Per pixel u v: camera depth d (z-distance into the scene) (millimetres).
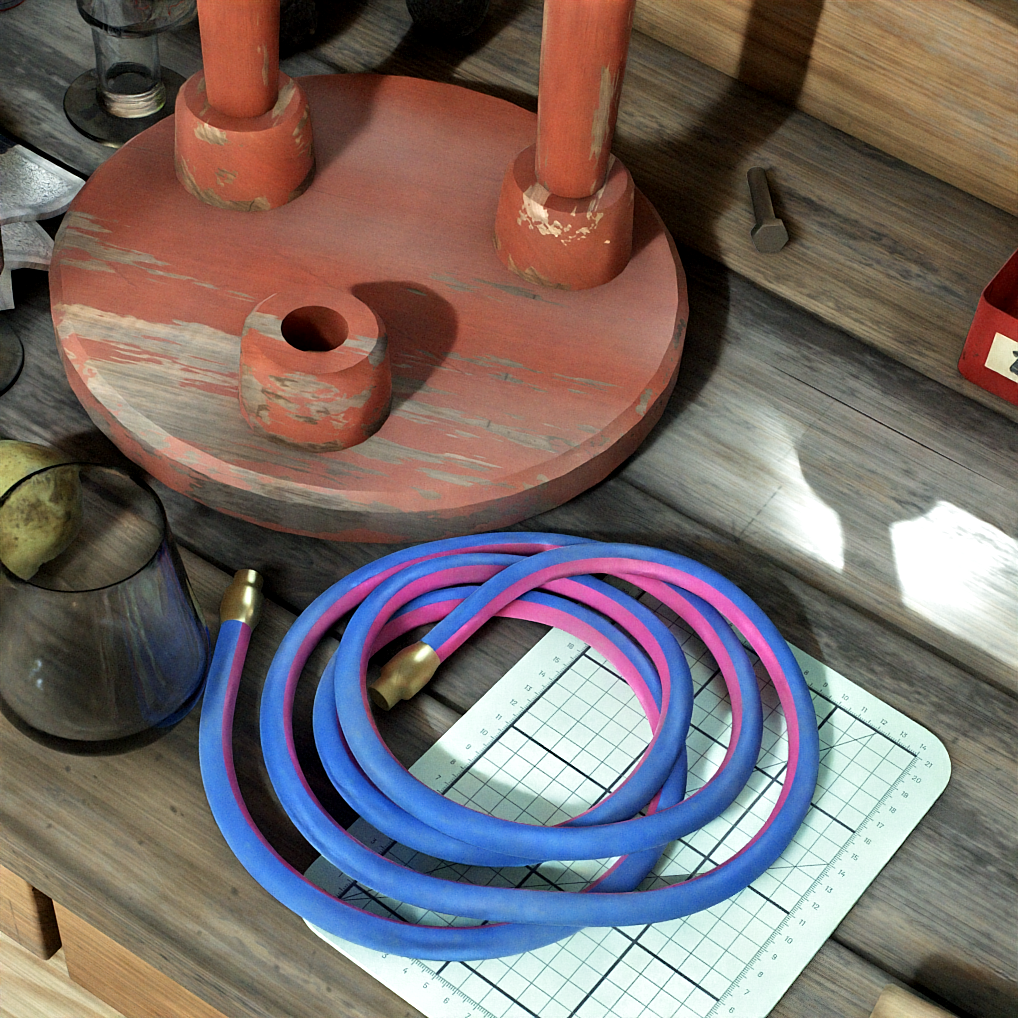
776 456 944
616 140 1070
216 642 840
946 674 878
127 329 894
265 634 846
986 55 1015
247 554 871
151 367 882
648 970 768
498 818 771
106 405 873
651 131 1078
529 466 874
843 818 821
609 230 927
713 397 962
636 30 1130
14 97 1031
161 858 775
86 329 891
